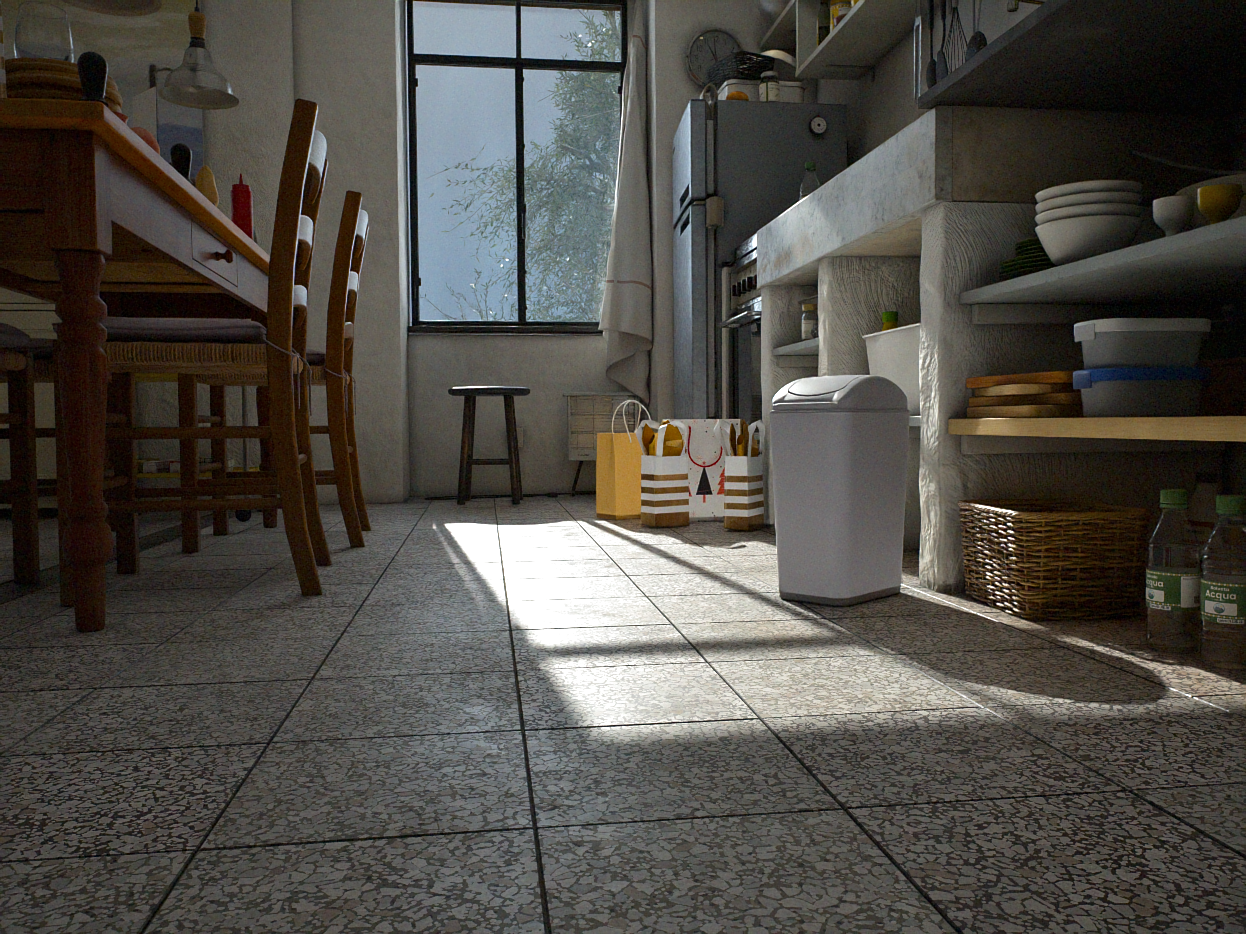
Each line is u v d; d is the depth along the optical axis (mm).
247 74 3782
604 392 4252
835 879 687
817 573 1702
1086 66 1594
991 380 1693
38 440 3351
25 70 1575
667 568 2141
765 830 769
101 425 1528
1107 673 1235
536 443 4384
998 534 1795
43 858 730
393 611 1677
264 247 3814
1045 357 1827
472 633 1497
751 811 808
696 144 3506
